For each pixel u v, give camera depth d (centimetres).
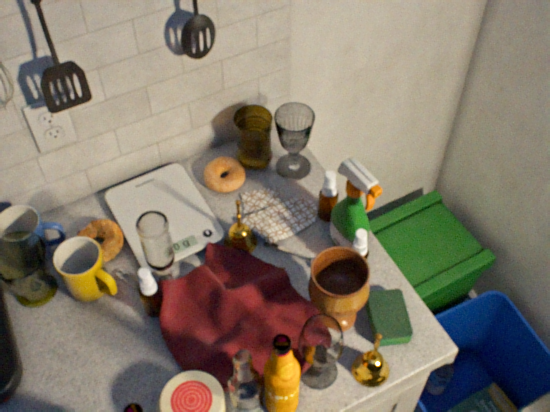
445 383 201.1
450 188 203.8
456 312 190.3
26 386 115.3
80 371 117.0
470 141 185.0
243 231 128.6
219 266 128.0
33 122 119.1
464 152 189.7
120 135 132.1
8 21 103.5
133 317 123.3
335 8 136.1
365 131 172.1
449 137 193.7
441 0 149.4
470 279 188.1
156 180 140.0
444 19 154.7
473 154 186.1
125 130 131.7
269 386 103.4
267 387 104.7
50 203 136.3
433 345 119.9
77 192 137.7
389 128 176.3
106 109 125.7
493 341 203.7
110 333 121.4
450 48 163.7
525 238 179.0
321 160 172.2
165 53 122.8
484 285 207.2
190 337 119.6
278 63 138.3
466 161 190.5
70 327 122.1
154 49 120.9
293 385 102.8
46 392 114.7
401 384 118.0
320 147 168.0
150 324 122.5
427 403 206.9
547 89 150.2
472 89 175.2
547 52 145.8
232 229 129.0
